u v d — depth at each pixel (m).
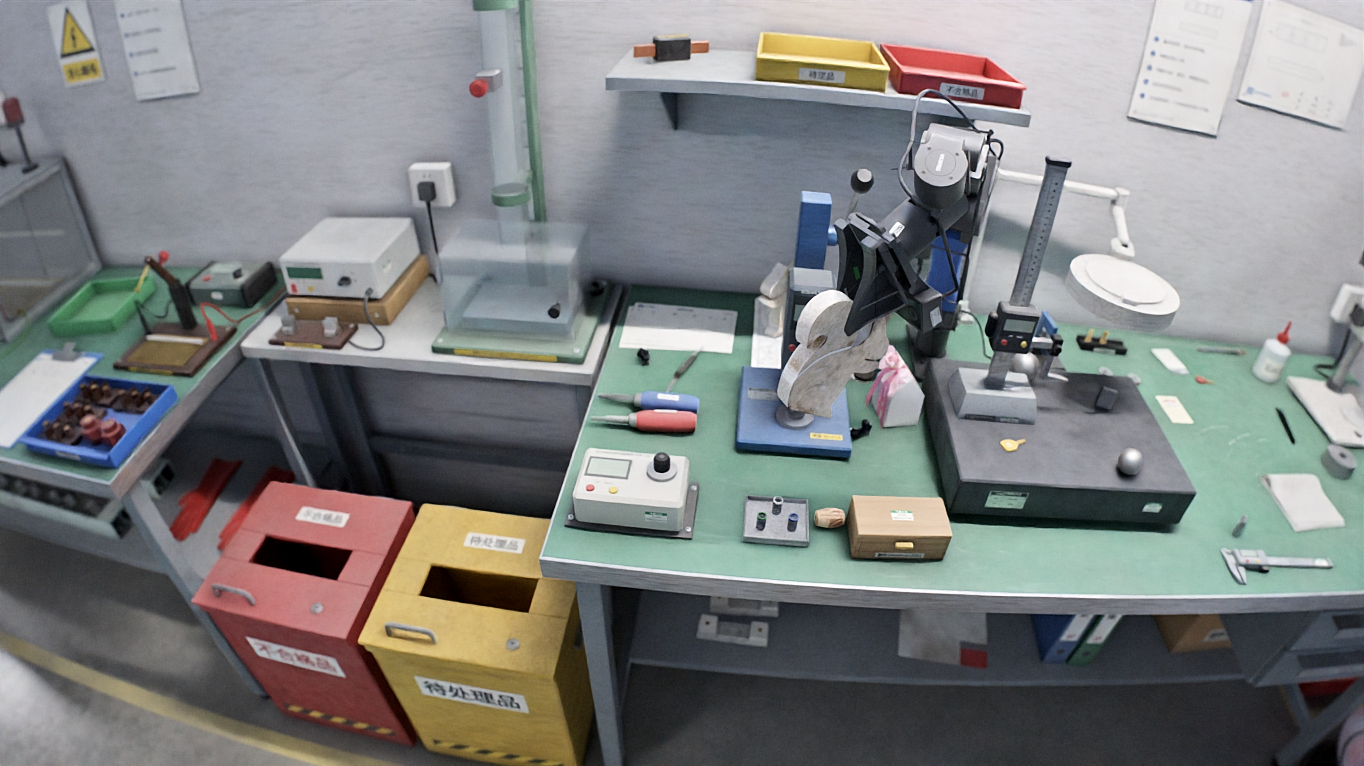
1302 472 1.081
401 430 1.880
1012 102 0.999
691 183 1.384
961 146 0.706
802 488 1.058
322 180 1.446
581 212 1.445
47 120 1.378
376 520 1.391
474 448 1.857
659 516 0.959
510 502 2.002
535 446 1.857
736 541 0.975
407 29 1.235
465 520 1.405
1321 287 1.313
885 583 0.918
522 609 1.615
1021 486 0.957
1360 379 1.437
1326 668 0.971
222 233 1.550
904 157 0.786
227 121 1.370
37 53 1.266
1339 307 1.311
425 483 1.998
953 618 1.514
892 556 0.947
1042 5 1.091
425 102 1.325
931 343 1.301
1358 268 1.266
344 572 1.280
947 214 0.771
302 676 1.330
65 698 1.413
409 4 1.205
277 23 1.233
